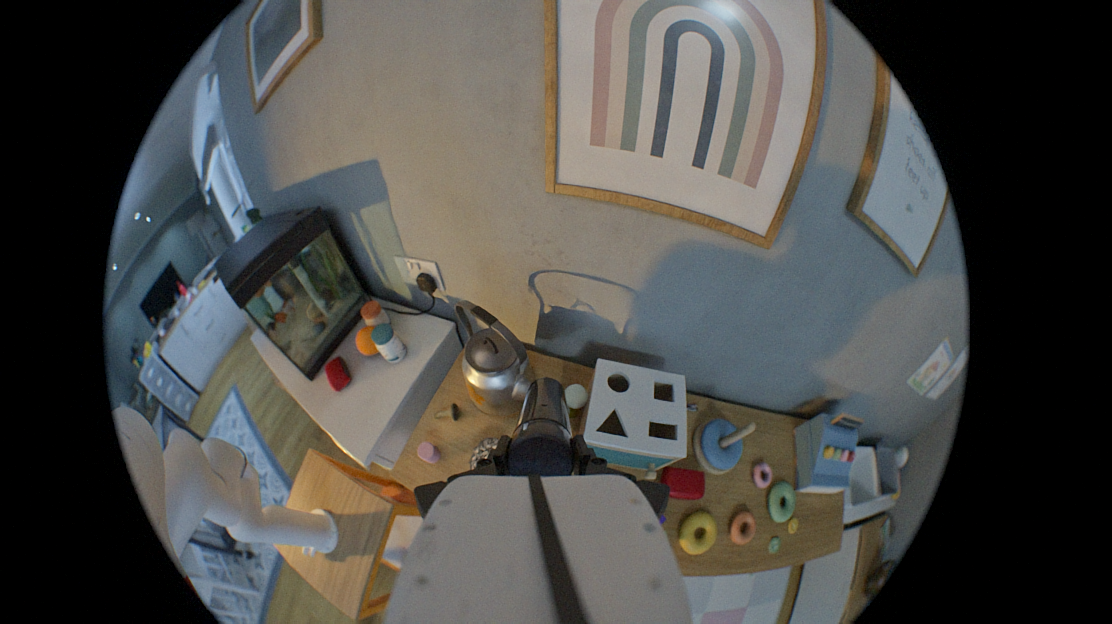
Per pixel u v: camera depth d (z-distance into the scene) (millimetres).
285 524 238
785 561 197
